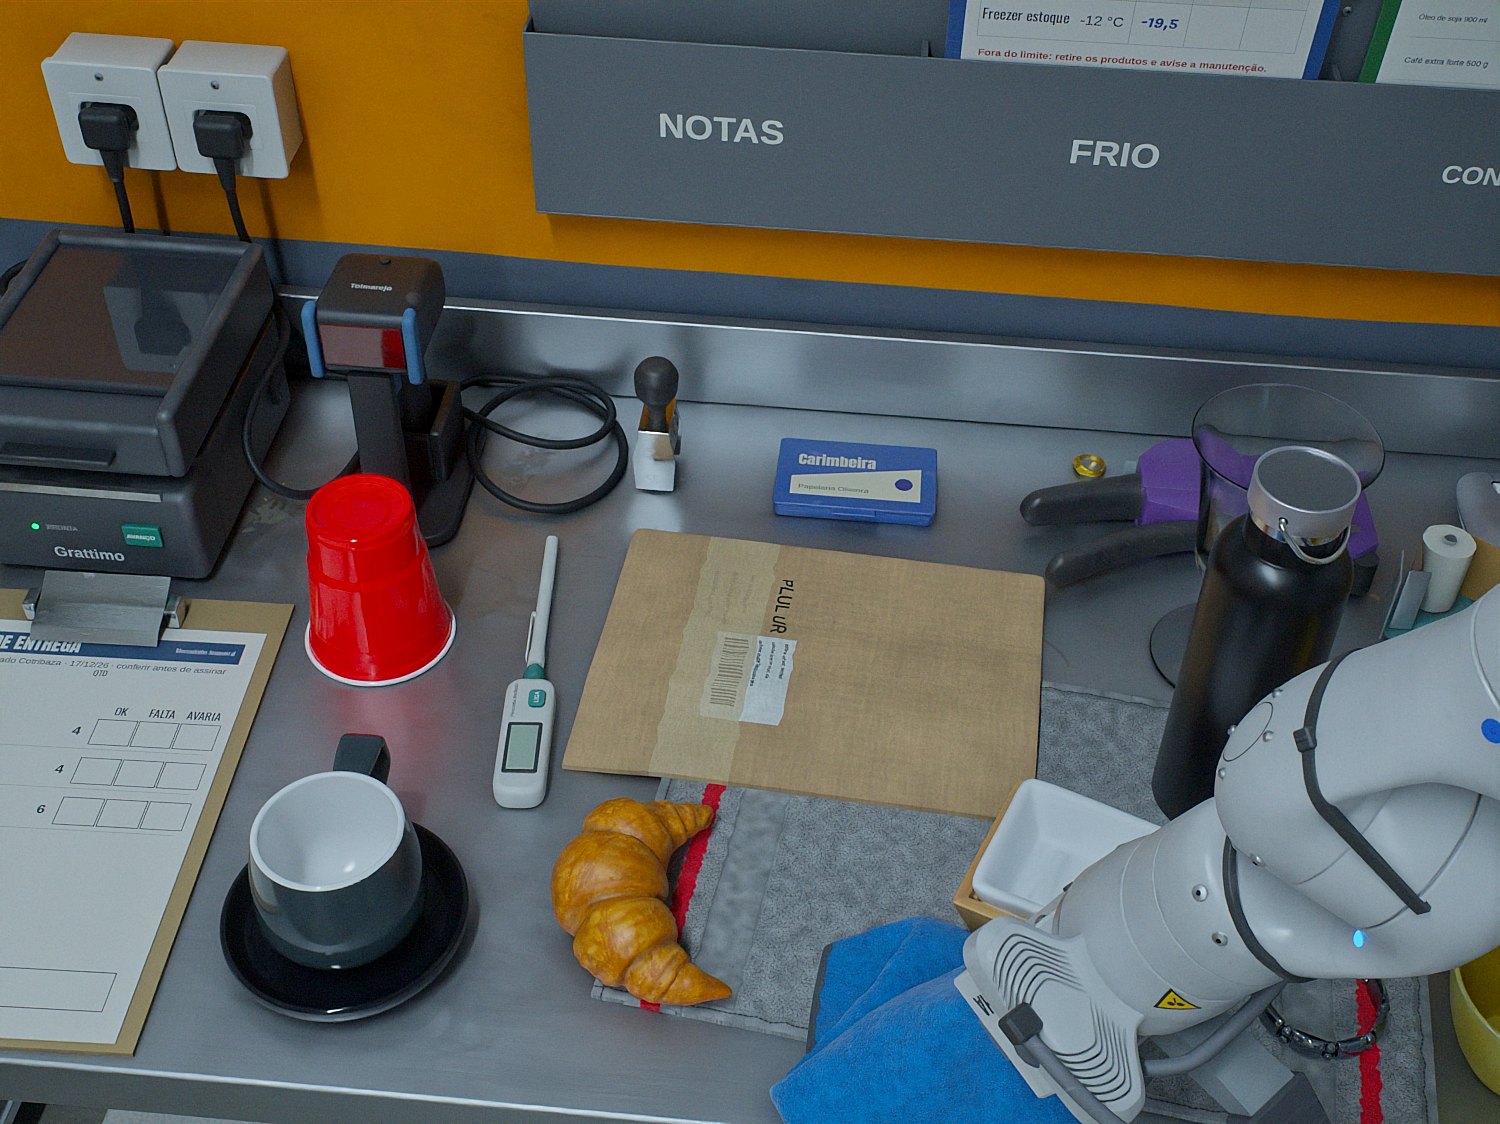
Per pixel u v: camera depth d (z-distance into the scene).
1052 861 0.991
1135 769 1.075
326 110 1.222
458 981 0.963
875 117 1.158
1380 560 1.223
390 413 1.147
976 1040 0.877
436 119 1.219
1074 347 1.278
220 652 1.133
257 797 1.052
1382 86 1.113
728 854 1.022
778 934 0.983
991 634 1.156
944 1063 0.876
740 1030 0.944
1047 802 0.999
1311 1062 0.932
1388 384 1.269
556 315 1.296
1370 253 1.192
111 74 1.169
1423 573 1.134
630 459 1.287
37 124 1.252
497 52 1.181
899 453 1.276
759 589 1.182
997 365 1.289
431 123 1.221
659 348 1.307
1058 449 1.305
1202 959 0.658
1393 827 0.565
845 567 1.201
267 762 1.072
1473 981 0.943
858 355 1.295
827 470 1.261
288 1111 0.931
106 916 0.985
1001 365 1.289
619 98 1.166
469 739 1.088
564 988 0.961
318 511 1.083
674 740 1.080
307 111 1.224
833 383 1.314
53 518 1.150
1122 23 1.098
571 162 1.202
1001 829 0.976
